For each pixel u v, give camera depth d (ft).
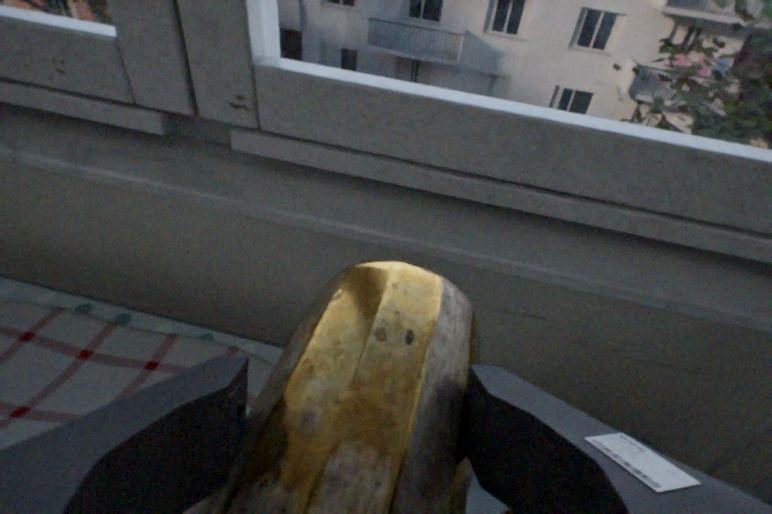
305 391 0.377
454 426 0.395
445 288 0.474
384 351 0.398
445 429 0.385
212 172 1.159
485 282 1.275
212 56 1.020
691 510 0.225
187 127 1.281
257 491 0.323
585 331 1.310
